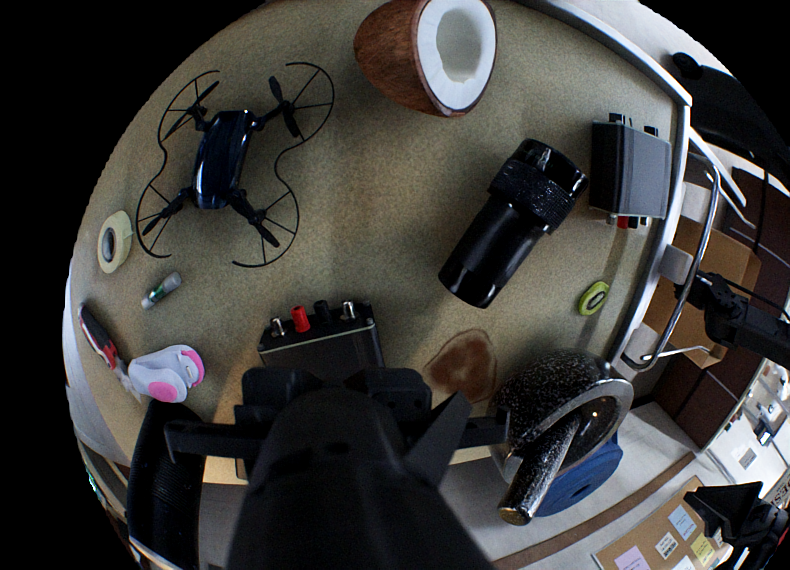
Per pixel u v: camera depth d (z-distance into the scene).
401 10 0.067
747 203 1.331
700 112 0.832
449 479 1.693
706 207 1.508
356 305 0.242
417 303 0.265
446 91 0.127
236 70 0.094
